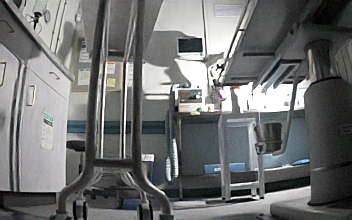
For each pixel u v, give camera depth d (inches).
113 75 129.41
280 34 48.37
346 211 20.83
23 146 44.45
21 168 42.12
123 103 55.65
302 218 29.87
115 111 123.68
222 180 92.64
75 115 122.41
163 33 138.73
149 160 104.70
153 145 118.43
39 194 52.31
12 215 31.47
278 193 90.18
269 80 64.41
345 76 131.84
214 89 121.22
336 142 31.79
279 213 38.62
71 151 116.09
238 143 119.22
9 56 41.46
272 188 111.22
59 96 64.97
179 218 51.97
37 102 52.55
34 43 51.63
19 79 45.18
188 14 143.13
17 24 43.97
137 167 24.99
